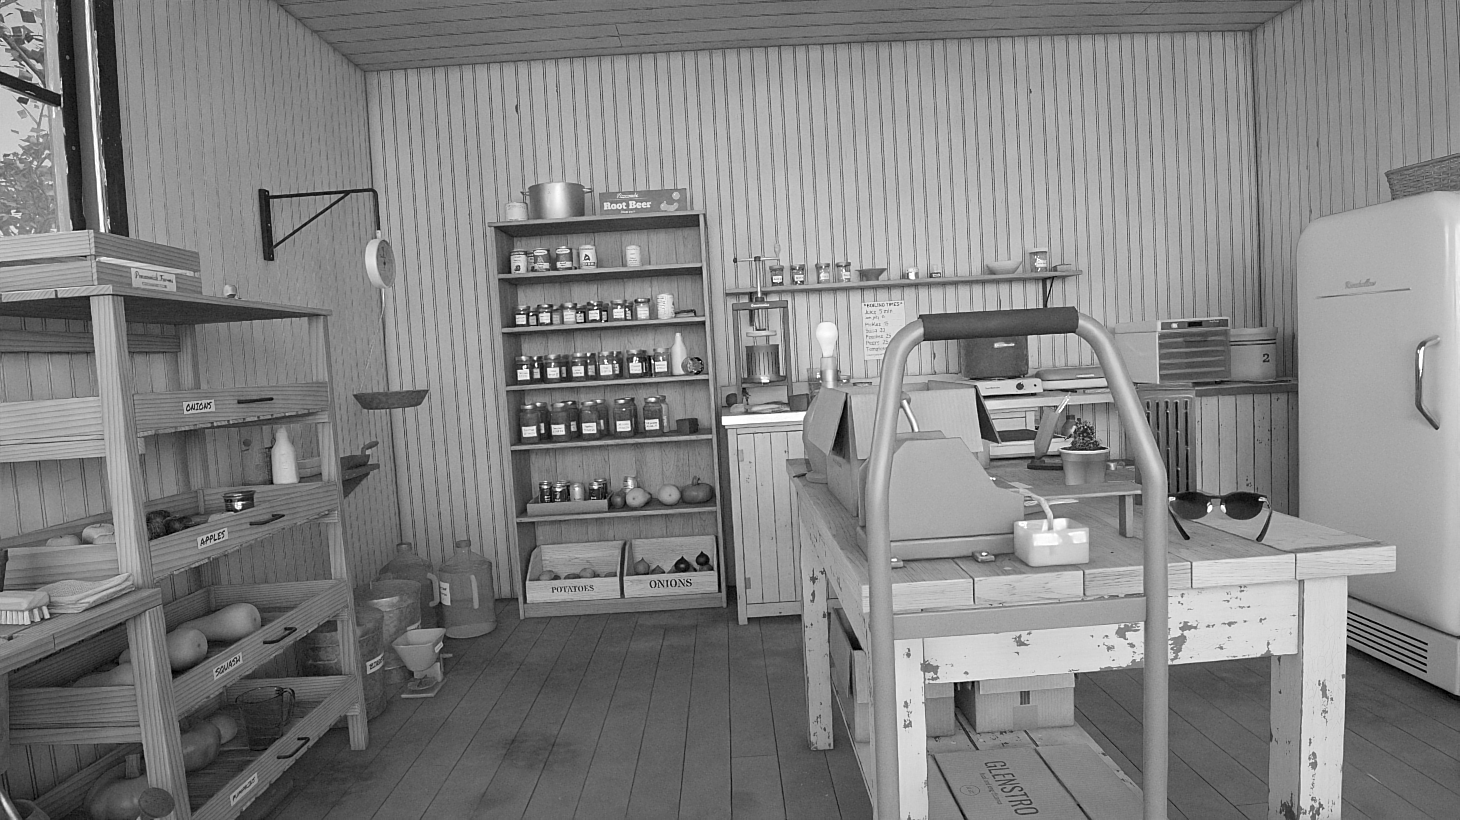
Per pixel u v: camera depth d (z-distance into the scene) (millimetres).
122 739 1596
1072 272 3773
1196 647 1116
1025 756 1733
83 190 2089
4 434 1553
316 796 2165
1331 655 1113
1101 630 1112
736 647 3159
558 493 3701
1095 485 1231
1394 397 2373
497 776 2242
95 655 1915
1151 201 3928
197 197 2508
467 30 3430
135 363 2196
